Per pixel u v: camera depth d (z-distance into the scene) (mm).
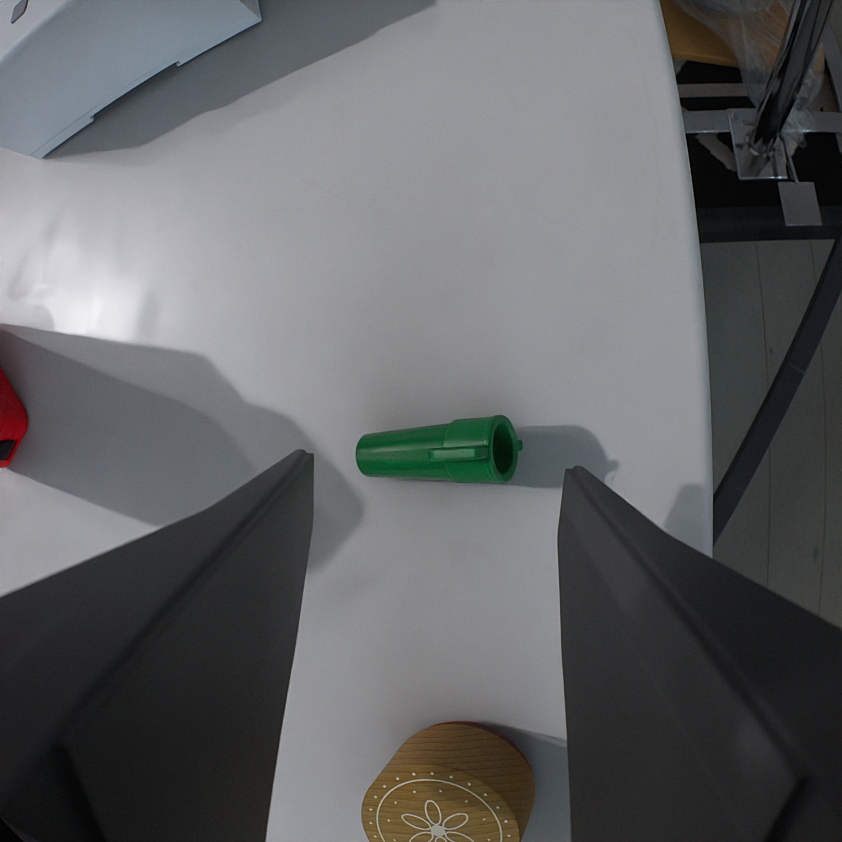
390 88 151
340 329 154
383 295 151
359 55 153
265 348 160
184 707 51
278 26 160
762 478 843
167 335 169
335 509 155
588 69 138
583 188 139
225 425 163
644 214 135
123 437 173
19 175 189
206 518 69
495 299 144
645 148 135
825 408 817
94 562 56
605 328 138
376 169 152
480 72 145
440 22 147
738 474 725
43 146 178
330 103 155
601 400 138
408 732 150
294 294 158
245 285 162
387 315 151
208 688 56
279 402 159
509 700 143
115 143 176
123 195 174
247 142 162
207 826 53
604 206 137
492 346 144
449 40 147
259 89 161
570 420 140
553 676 141
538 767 141
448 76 147
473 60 145
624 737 63
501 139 143
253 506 74
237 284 162
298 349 157
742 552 850
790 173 754
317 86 156
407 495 150
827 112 780
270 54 160
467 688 146
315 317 156
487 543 145
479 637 145
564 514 98
